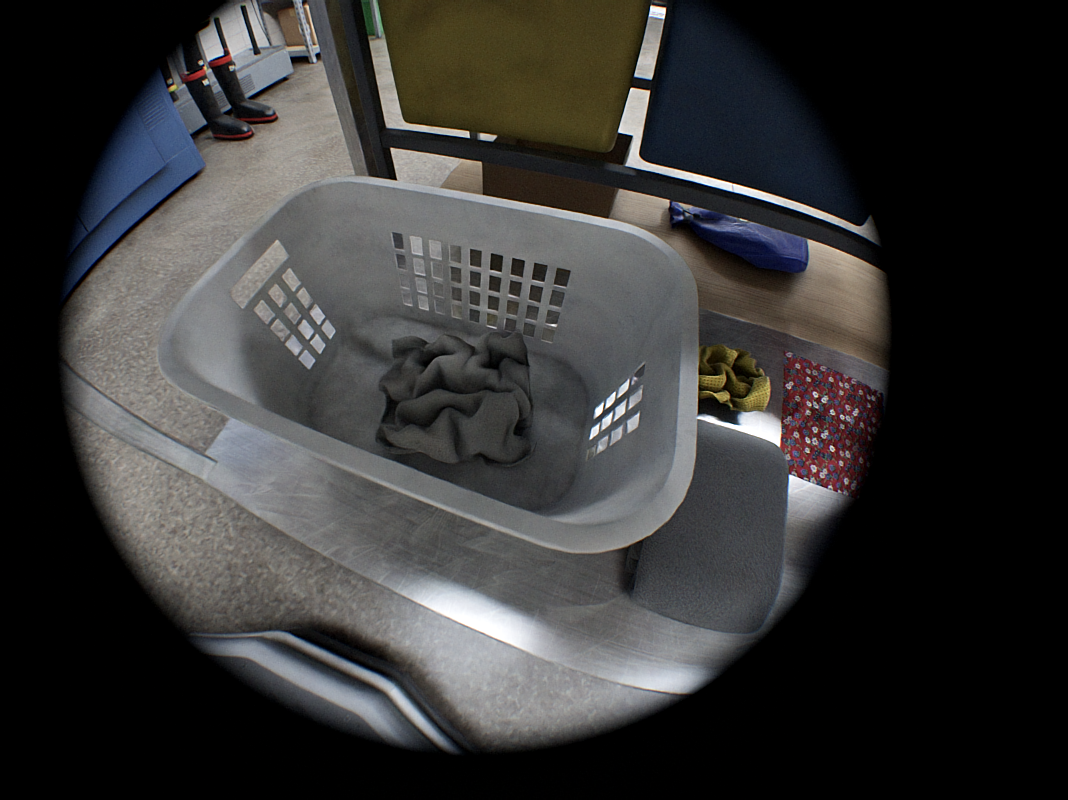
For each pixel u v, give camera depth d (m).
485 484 0.532
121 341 0.976
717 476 0.463
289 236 0.531
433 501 0.274
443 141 0.704
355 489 0.537
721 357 0.615
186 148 1.402
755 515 0.436
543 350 0.650
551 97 0.602
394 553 0.485
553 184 0.923
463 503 0.272
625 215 1.020
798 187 0.541
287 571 0.637
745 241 0.867
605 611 0.433
